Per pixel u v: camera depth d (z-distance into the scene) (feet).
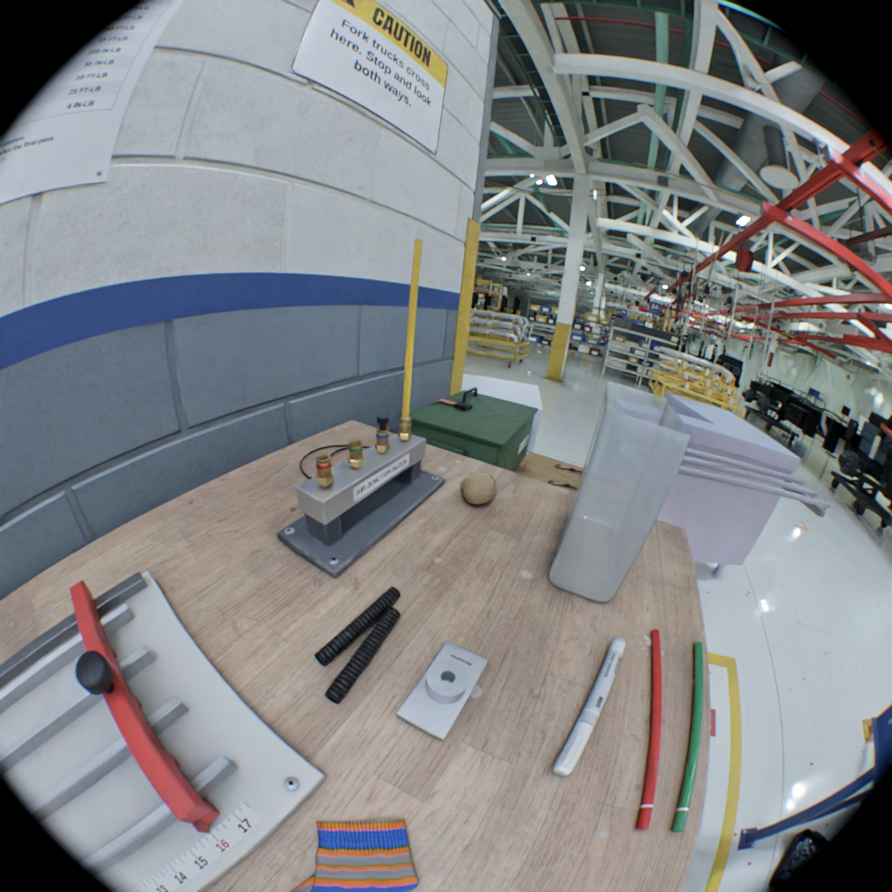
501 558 1.178
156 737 0.331
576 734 0.548
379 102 1.331
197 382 1.249
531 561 1.172
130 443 1.002
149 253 0.800
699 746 0.458
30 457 0.546
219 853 0.179
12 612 0.335
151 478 1.135
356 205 1.675
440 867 0.284
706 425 3.885
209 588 0.849
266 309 1.462
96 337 0.730
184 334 1.107
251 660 0.675
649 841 0.260
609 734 0.563
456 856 0.310
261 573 0.961
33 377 0.504
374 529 1.210
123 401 0.928
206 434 1.373
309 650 0.748
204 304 1.141
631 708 0.622
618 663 0.725
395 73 1.249
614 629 0.881
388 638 0.828
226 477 1.445
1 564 0.377
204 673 0.565
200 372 1.248
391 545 1.187
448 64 1.537
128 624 0.587
